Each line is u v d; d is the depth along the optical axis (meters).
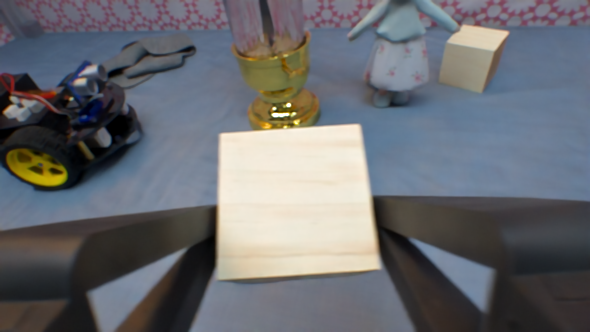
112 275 0.058
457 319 0.078
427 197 0.090
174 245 0.081
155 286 0.091
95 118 0.319
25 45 0.658
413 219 0.081
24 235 0.053
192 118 0.398
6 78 0.360
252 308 0.224
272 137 0.115
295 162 0.111
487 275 0.221
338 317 0.213
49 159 0.314
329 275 0.119
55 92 0.345
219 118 0.391
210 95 0.431
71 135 0.306
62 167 0.320
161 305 0.086
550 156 0.289
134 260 0.065
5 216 0.315
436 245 0.071
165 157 0.350
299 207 0.106
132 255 0.064
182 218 0.085
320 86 0.415
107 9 0.622
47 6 0.651
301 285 0.231
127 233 0.063
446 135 0.324
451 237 0.064
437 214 0.069
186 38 0.545
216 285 0.239
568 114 0.325
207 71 0.481
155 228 0.072
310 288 0.229
